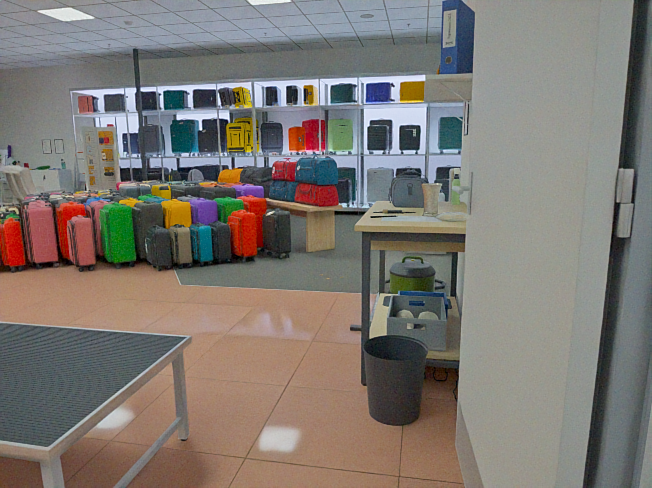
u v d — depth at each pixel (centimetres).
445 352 238.1
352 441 195.0
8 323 207.9
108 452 188.6
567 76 76.5
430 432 200.6
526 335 97.2
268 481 171.4
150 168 1011.1
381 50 902.6
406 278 347.5
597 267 71.3
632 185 67.6
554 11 82.5
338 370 259.5
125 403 226.4
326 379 249.3
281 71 947.0
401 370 198.3
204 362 271.1
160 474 175.4
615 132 67.4
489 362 131.0
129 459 184.2
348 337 306.0
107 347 181.2
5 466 179.6
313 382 246.2
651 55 64.2
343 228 748.7
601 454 77.3
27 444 119.6
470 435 157.1
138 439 197.4
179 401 192.1
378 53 904.7
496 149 126.2
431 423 207.3
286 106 886.8
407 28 776.0
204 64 974.9
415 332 239.7
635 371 72.6
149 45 871.1
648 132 66.1
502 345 116.9
